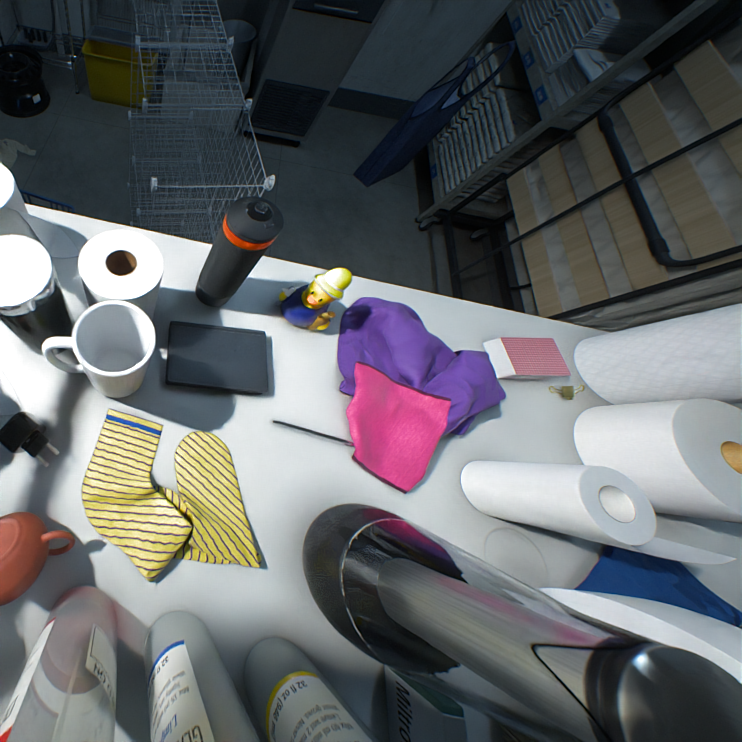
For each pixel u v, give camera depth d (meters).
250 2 1.604
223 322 0.367
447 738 0.209
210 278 0.323
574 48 1.129
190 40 1.786
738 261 0.700
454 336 0.372
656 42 0.905
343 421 0.332
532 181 1.179
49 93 1.882
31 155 1.700
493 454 0.326
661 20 1.046
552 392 0.352
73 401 0.328
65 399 0.328
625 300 0.882
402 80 1.752
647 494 0.293
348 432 0.328
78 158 1.706
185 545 0.284
